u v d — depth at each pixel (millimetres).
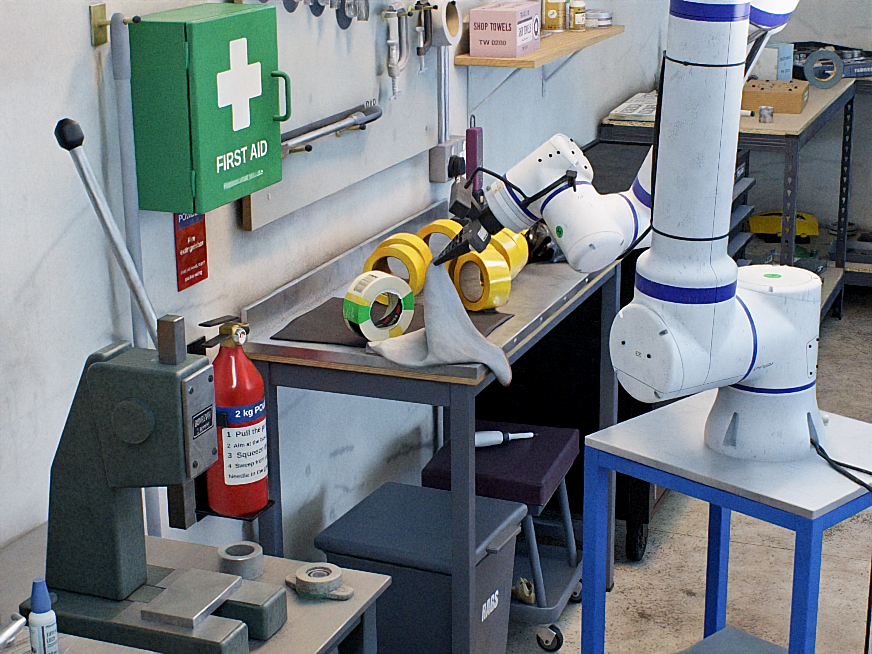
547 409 4002
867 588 3935
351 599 2200
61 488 2068
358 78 3309
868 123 6539
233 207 2945
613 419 3810
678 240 2483
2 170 2303
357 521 3213
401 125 3539
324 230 3310
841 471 2603
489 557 3160
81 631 2053
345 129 3231
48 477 2483
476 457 3636
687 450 2710
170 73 2532
